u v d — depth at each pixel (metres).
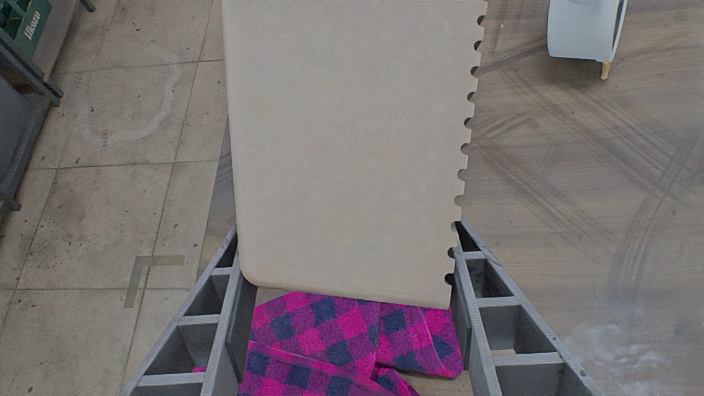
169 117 1.734
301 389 0.397
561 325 0.408
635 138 0.470
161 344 0.106
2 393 1.386
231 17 0.119
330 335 0.400
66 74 1.916
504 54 0.538
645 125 0.474
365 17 0.117
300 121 0.117
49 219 1.622
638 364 0.386
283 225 0.116
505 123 0.500
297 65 0.118
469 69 0.115
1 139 1.631
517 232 0.448
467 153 0.492
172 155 1.658
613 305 0.408
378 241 0.115
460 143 0.115
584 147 0.474
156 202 1.585
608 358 0.391
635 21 0.529
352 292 0.115
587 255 0.429
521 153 0.482
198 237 1.504
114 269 1.502
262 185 0.117
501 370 0.097
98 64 1.911
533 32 0.545
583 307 0.411
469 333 0.105
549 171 0.469
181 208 1.560
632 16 0.533
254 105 0.118
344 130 0.116
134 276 1.480
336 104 0.117
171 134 1.699
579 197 0.453
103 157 1.703
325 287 0.115
